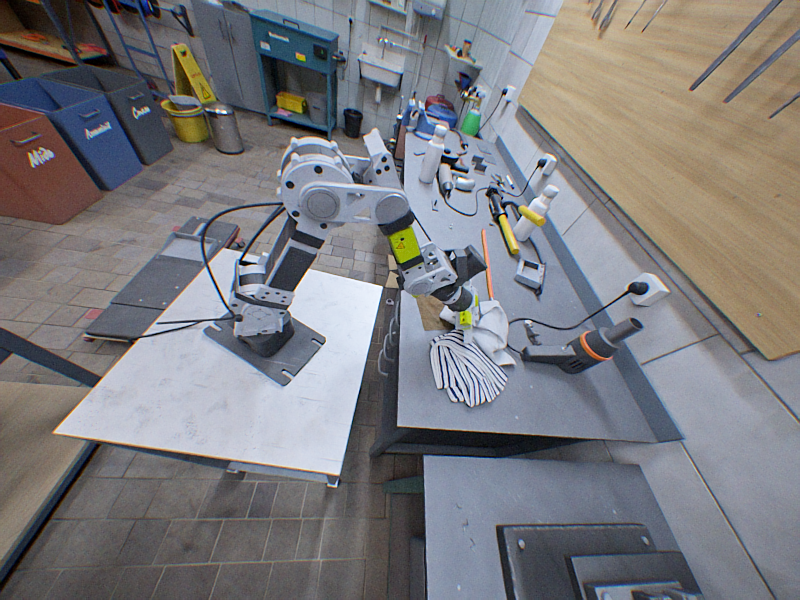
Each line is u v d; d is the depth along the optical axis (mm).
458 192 1211
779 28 515
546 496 563
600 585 327
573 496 577
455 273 481
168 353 464
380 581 968
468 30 2784
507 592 446
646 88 768
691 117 642
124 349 1237
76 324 1253
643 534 532
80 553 842
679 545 570
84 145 1611
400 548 863
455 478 542
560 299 888
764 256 489
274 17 2476
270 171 2469
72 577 810
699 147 616
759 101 527
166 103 2297
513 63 1761
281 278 356
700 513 545
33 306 1255
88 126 1615
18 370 1092
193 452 389
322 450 430
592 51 1007
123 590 818
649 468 646
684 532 565
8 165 1296
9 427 877
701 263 579
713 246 563
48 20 2759
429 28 2776
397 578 818
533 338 733
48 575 802
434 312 708
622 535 521
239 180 2266
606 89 912
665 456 618
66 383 1103
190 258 1510
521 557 460
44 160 1431
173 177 2079
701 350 583
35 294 1291
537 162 1195
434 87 3179
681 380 611
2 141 1262
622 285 784
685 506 570
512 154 1584
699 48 648
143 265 1534
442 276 455
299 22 2635
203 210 1934
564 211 1072
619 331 565
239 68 2749
